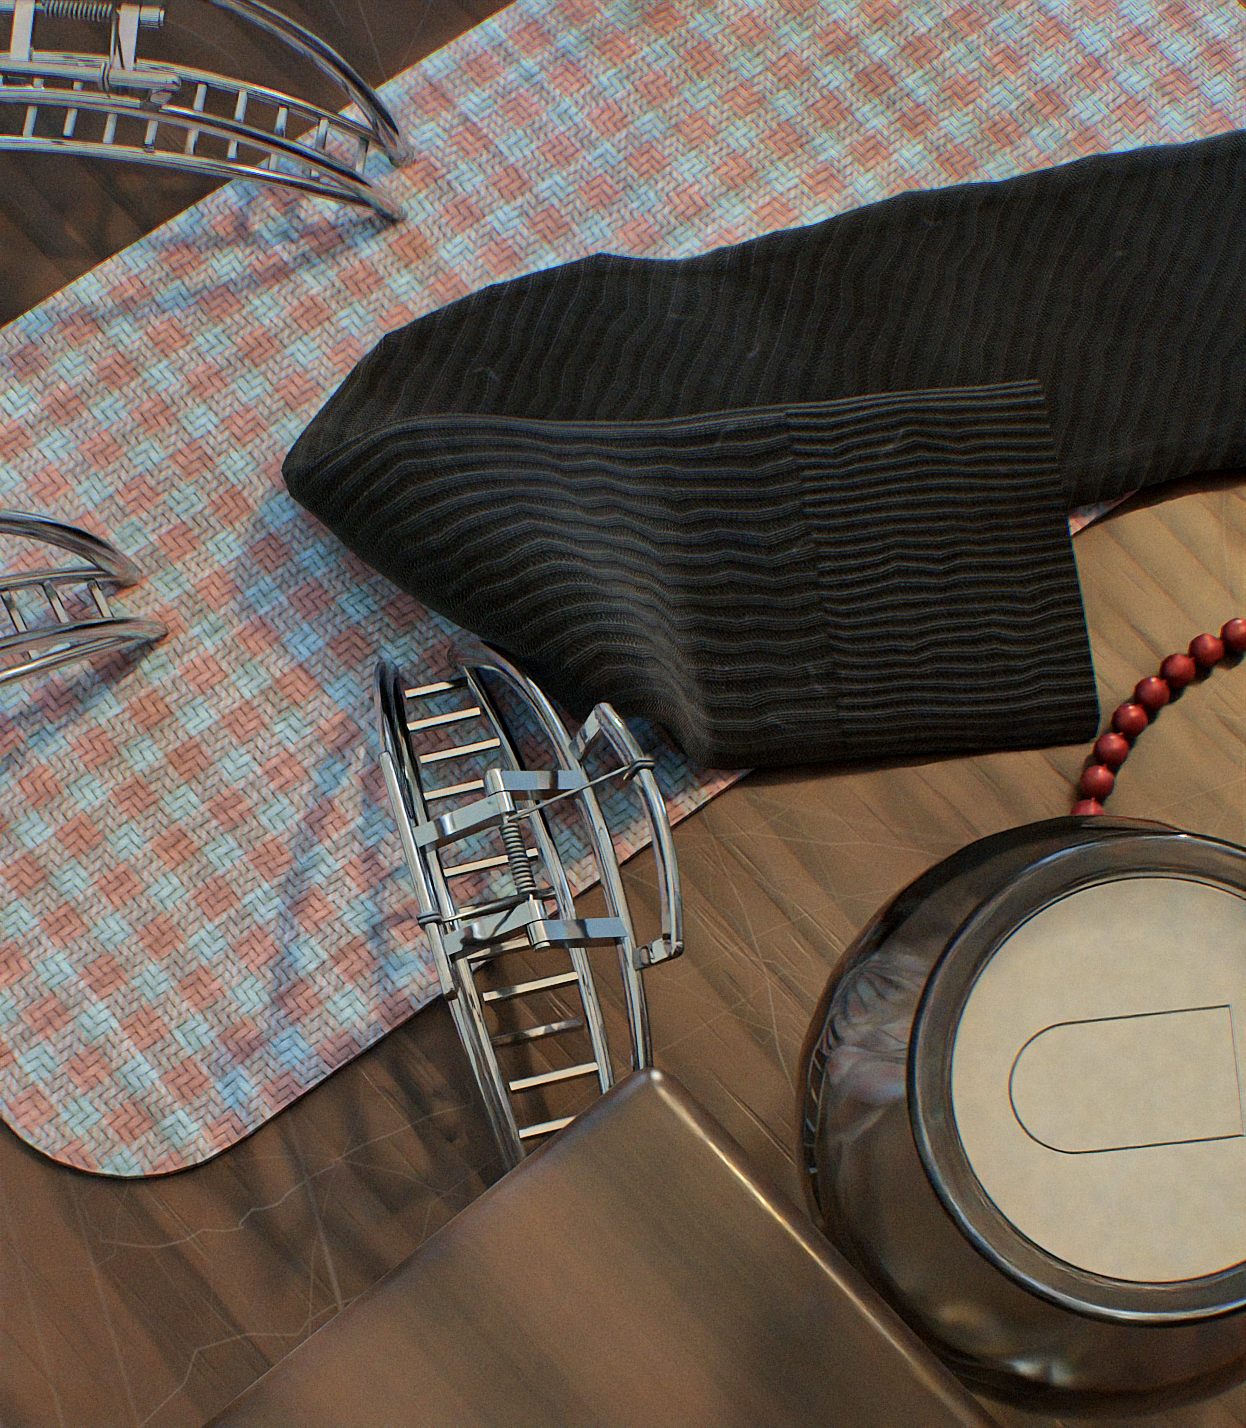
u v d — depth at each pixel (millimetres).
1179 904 352
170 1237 537
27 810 559
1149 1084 351
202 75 589
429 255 596
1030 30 614
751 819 562
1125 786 565
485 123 605
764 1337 425
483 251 596
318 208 599
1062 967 353
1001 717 564
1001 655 567
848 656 564
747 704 562
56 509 578
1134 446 579
